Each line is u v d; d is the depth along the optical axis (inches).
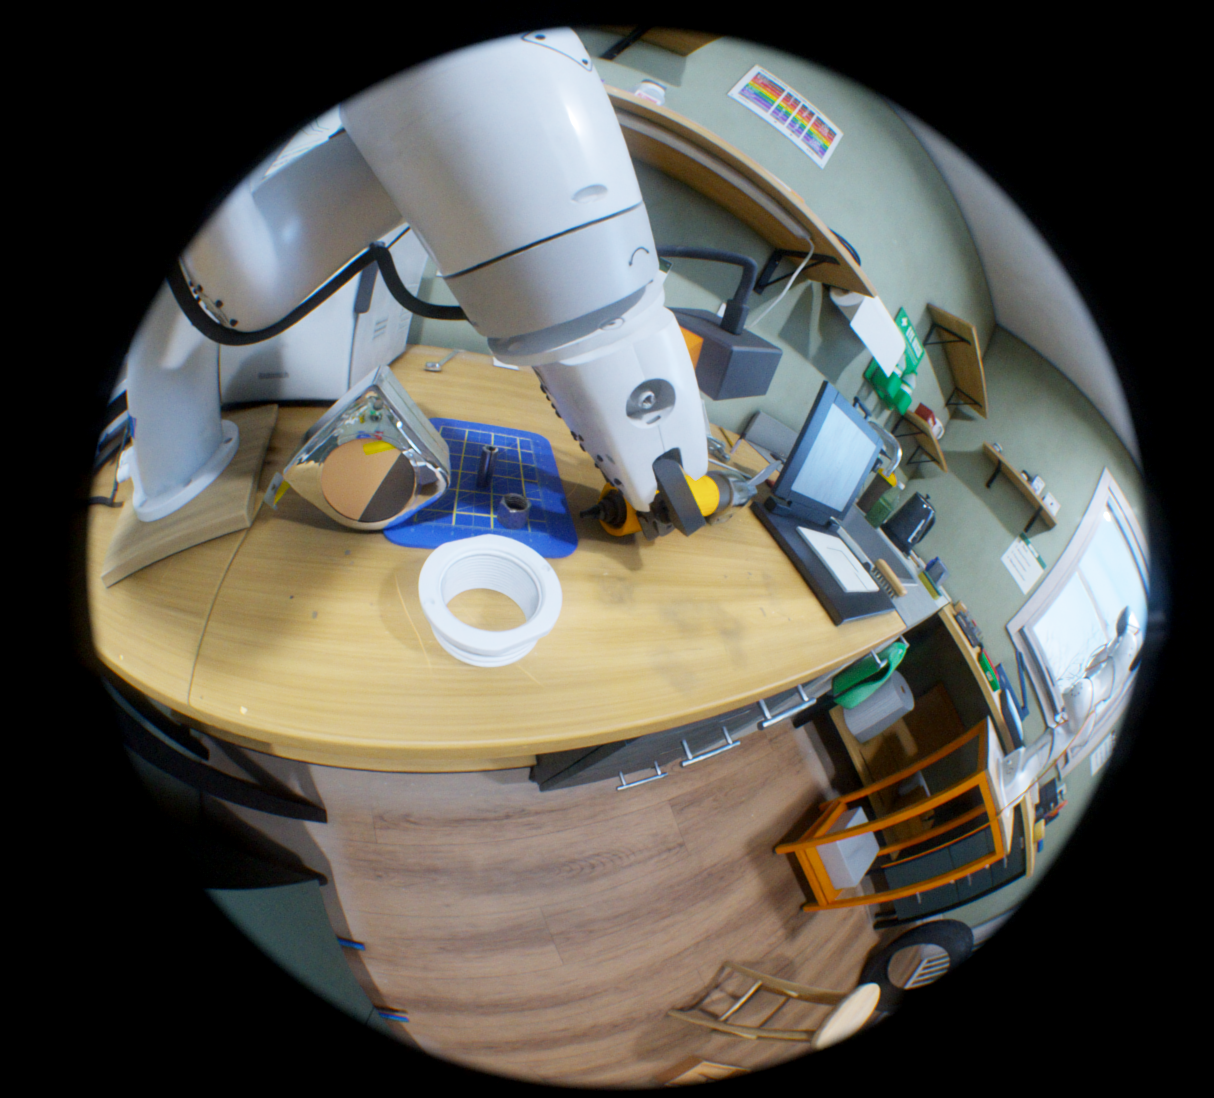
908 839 22.90
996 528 33.50
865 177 9.07
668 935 20.33
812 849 28.31
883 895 14.96
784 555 14.53
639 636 7.59
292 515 5.38
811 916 22.66
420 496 6.13
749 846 32.42
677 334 3.83
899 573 31.43
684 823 33.42
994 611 33.05
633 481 5.65
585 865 25.93
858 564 17.24
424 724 4.29
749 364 5.50
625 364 3.79
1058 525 18.93
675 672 7.22
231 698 2.38
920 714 42.60
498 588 6.81
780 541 14.79
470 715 4.78
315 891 7.41
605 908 22.16
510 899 19.99
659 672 7.05
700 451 5.87
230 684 2.50
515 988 10.34
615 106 4.68
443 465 6.04
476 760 23.72
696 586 9.88
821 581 13.08
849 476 17.41
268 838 9.84
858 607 13.16
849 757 41.97
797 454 14.62
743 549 13.02
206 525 3.20
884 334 20.67
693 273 19.37
